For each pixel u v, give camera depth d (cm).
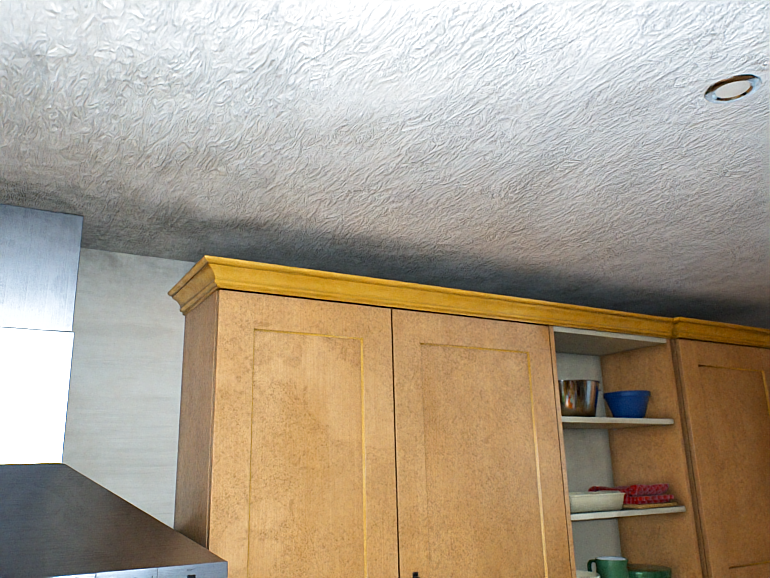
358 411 177.6
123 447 177.3
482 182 147.7
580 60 103.9
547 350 215.8
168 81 106.9
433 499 182.5
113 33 95.0
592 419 220.3
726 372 257.3
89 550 127.6
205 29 94.6
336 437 172.7
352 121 120.5
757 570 237.4
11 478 137.3
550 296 249.2
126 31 94.6
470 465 191.2
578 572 218.8
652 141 130.7
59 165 135.0
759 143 132.5
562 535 200.8
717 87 111.6
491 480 193.6
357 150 131.6
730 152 136.1
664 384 245.3
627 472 255.1
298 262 201.5
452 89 111.1
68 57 100.2
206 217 164.3
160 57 100.7
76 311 179.6
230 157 133.2
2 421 142.1
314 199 154.9
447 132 125.3
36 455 143.7
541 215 168.1
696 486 234.2
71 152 129.7
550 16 93.5
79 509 135.6
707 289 244.3
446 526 182.5
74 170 137.3
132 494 175.7
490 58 102.9
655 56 103.3
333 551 165.0
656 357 249.6
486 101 115.0
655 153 135.8
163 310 191.2
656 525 241.7
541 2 90.7
